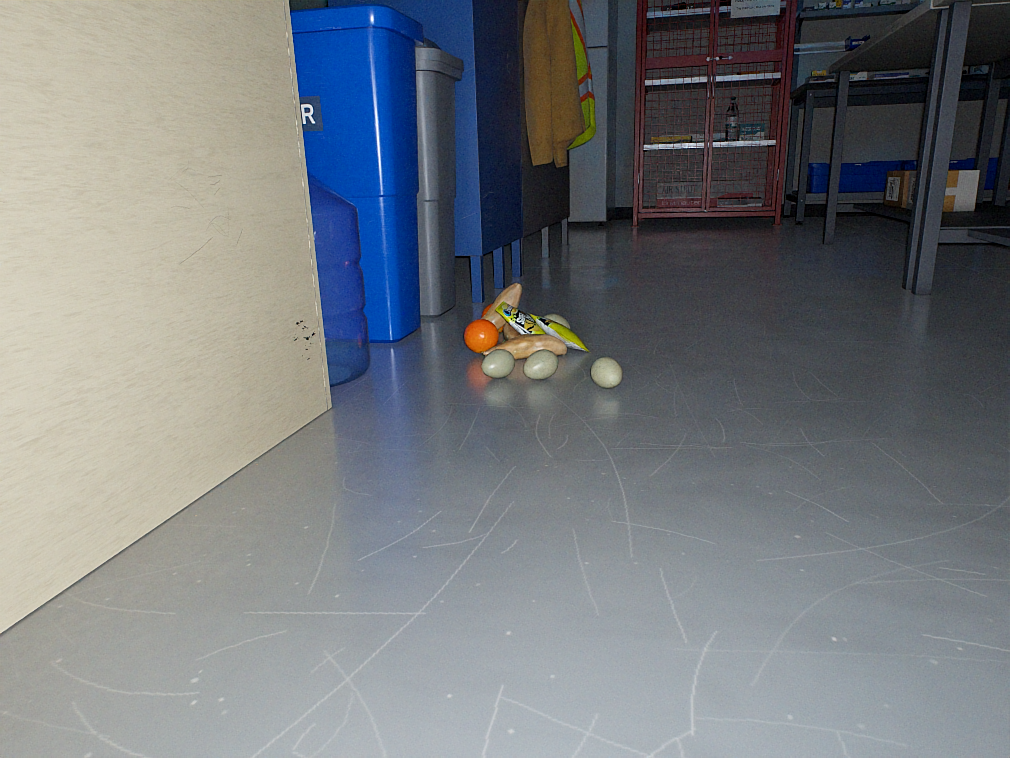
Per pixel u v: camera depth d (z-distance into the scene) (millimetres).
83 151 731
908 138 5140
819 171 4859
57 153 701
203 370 931
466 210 2191
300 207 1152
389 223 1664
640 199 4974
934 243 2128
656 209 4968
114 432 786
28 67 667
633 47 5395
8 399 660
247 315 1021
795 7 4427
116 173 775
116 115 772
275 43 1064
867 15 4892
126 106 785
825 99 5119
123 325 793
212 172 933
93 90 741
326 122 1606
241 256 1002
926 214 2112
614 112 5342
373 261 1691
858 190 4849
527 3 2706
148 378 834
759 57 4555
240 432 1015
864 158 5242
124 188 787
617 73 5473
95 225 750
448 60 1879
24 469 679
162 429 860
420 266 1995
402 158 1679
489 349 1542
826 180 4871
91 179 743
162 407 859
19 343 669
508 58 2452
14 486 669
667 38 5323
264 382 1070
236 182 984
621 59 5438
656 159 5583
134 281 807
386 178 1625
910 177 2990
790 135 5229
